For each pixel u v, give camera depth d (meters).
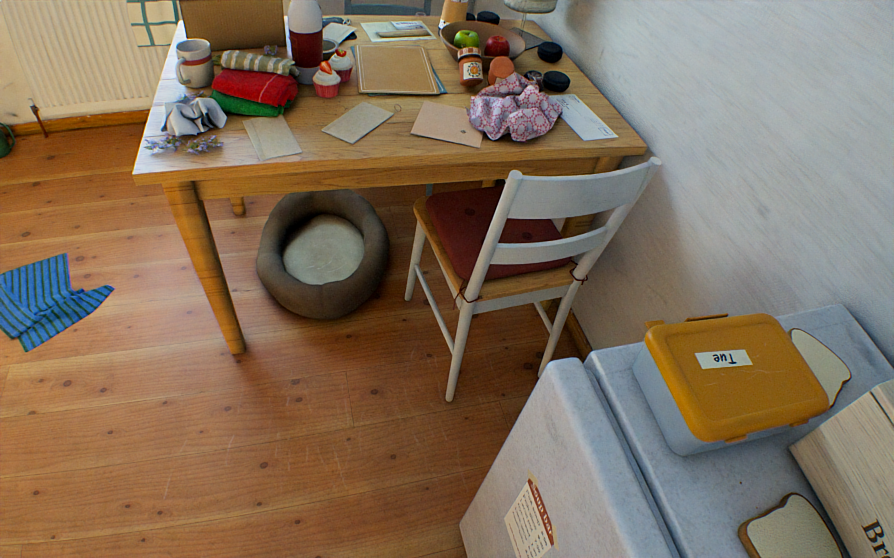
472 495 1.331
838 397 0.637
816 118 0.788
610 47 1.333
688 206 1.134
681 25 1.063
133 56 1.947
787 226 0.881
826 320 0.734
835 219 0.782
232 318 1.386
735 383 0.541
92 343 1.474
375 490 1.308
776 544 0.482
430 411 1.478
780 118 0.860
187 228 1.098
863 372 0.673
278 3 1.236
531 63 1.445
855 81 0.705
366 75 1.254
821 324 0.727
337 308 1.564
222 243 1.815
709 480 0.539
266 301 1.668
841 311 0.753
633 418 0.582
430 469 1.364
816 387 0.549
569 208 0.943
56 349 1.441
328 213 1.920
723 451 0.565
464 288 1.210
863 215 0.731
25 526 1.102
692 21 1.029
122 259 1.707
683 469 0.545
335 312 1.579
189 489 1.241
